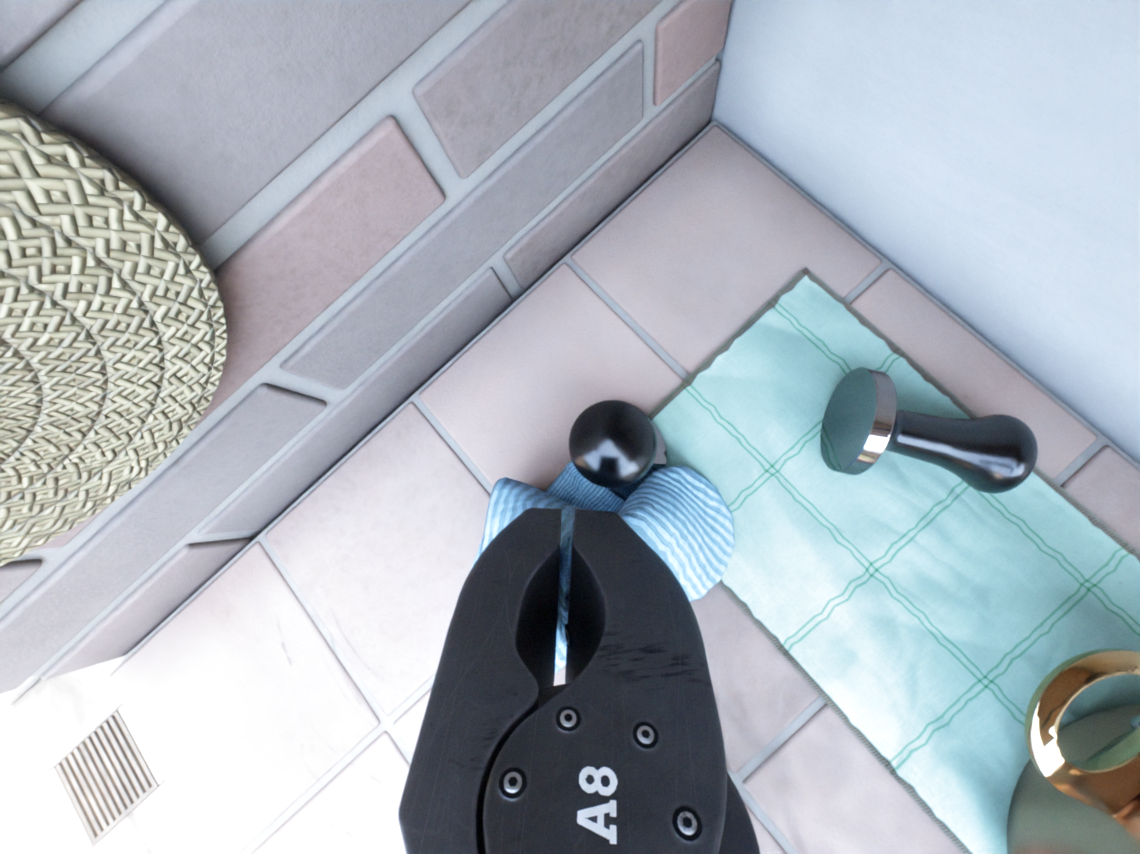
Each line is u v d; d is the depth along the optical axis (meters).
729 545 0.299
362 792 0.312
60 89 0.123
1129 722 0.235
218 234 0.178
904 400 0.304
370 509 0.342
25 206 0.121
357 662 0.326
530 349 0.345
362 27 0.157
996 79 0.207
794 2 0.252
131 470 0.208
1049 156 0.212
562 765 0.100
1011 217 0.244
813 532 0.299
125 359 0.169
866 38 0.237
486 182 0.250
